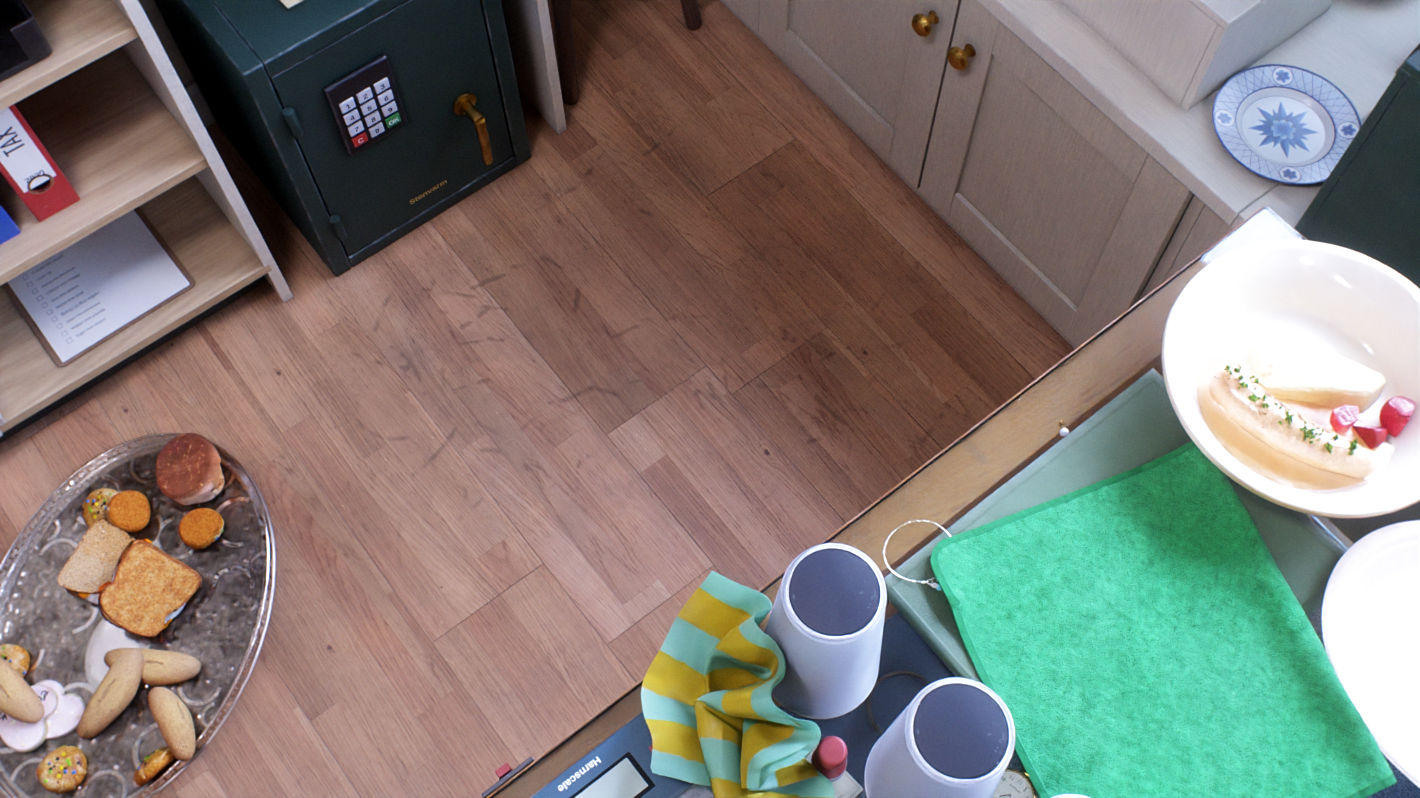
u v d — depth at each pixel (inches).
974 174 84.10
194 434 81.41
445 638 78.78
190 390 85.50
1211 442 41.96
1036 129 76.27
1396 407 43.63
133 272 83.99
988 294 88.86
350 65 75.98
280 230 90.60
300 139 77.69
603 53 97.15
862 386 85.93
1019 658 41.21
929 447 84.16
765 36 95.12
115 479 82.83
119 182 74.25
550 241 90.38
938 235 90.78
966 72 78.01
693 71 96.51
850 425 84.76
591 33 97.92
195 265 84.44
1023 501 43.46
